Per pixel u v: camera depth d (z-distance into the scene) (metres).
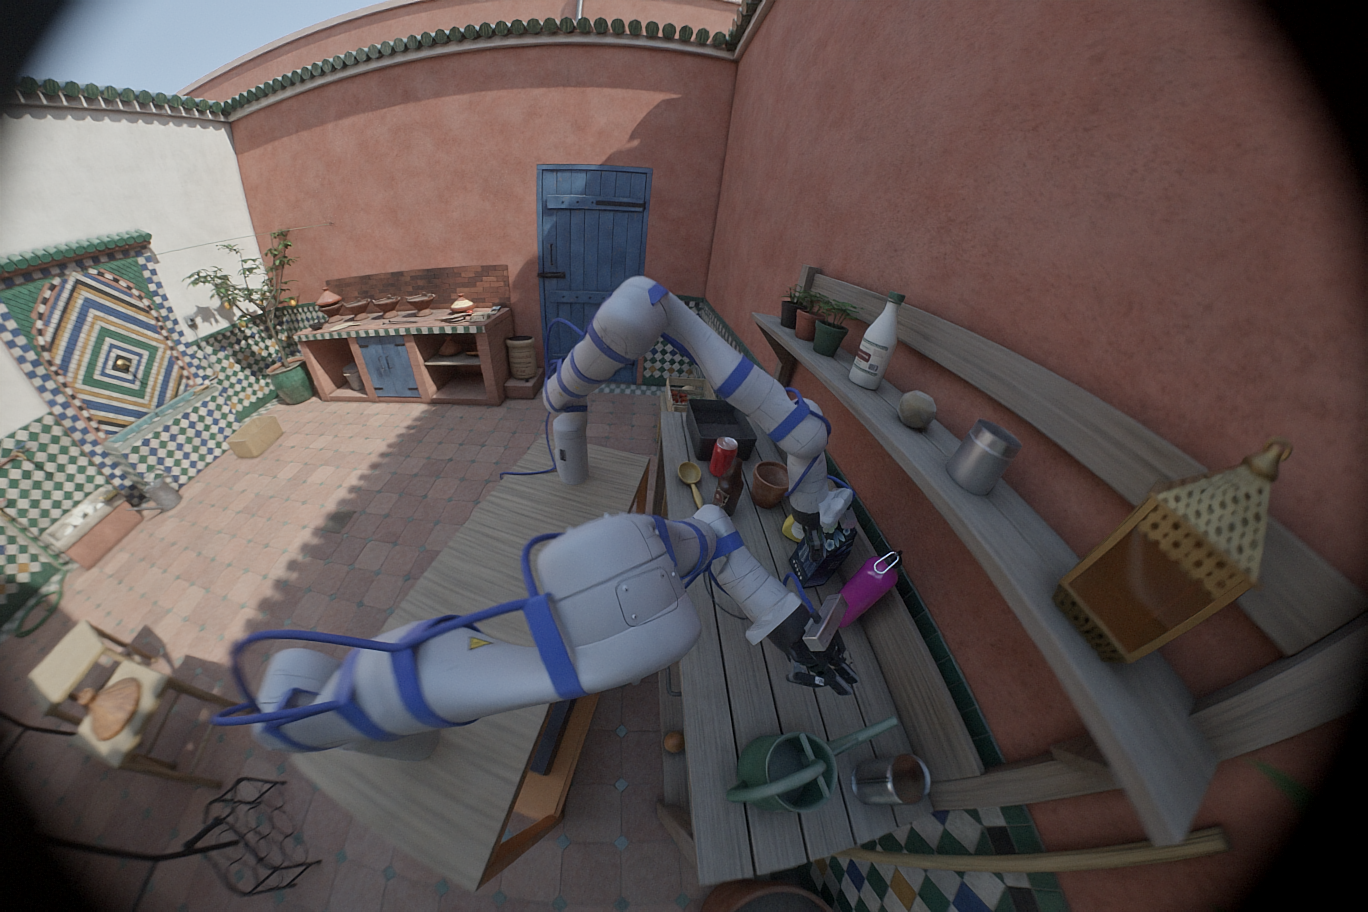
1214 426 0.108
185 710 0.455
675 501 0.883
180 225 1.070
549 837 0.638
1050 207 0.257
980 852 0.207
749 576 0.435
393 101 1.527
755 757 0.350
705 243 2.571
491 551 0.701
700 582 0.680
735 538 0.462
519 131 1.886
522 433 2.472
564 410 0.759
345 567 1.276
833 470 0.874
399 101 1.540
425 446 2.190
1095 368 0.238
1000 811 0.218
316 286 2.318
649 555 0.189
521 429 2.516
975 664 0.363
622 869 0.586
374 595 1.208
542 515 0.816
